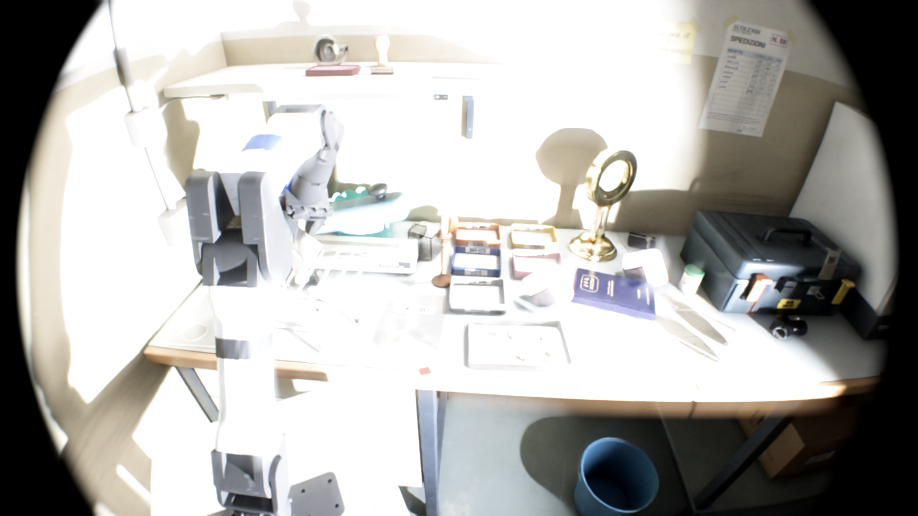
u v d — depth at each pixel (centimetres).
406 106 106.9
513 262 105.3
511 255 111.4
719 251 93.1
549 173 115.9
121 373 72.4
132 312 75.7
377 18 94.2
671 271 106.7
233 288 40.3
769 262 83.5
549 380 75.3
